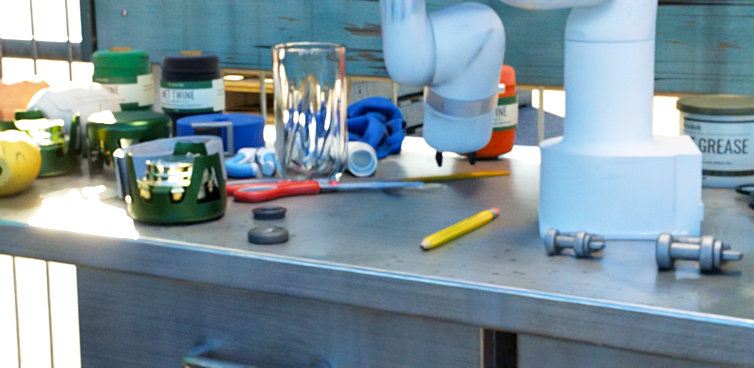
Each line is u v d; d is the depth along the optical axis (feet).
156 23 7.035
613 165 4.347
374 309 4.099
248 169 5.437
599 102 4.393
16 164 5.107
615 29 4.348
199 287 4.539
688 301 3.705
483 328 4.037
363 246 4.344
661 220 4.364
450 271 4.035
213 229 4.606
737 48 5.577
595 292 3.800
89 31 7.231
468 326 4.053
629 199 4.361
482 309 3.913
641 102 4.413
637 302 3.702
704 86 5.668
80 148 5.691
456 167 5.600
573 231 4.414
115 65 6.532
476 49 4.940
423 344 4.140
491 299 3.893
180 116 6.367
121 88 6.538
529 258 4.167
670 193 4.348
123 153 5.129
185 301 4.578
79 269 4.792
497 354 4.119
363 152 5.575
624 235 4.372
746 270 4.002
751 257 4.143
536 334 3.842
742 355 3.555
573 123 4.460
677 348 3.639
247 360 4.486
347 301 4.140
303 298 4.222
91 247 4.621
